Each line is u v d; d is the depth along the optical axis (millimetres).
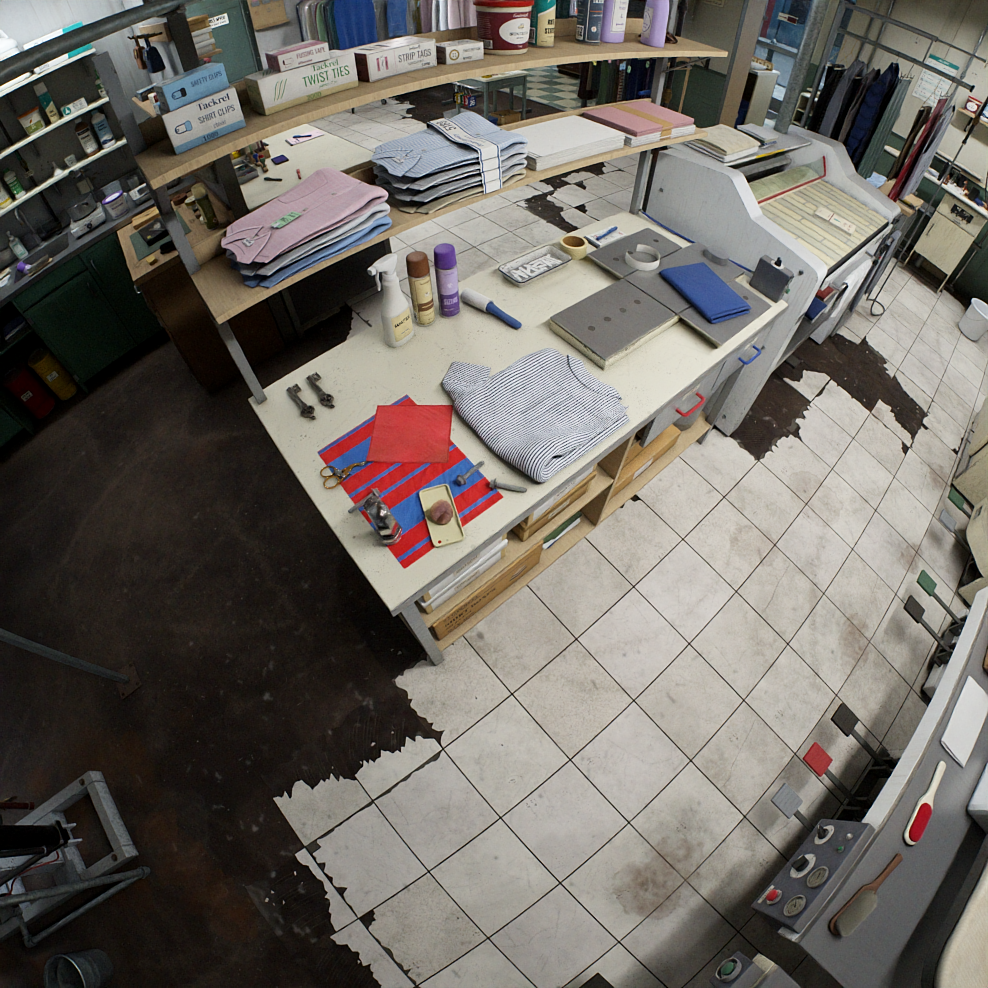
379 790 1564
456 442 1223
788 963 1141
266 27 4330
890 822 793
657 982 1166
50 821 1293
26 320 1985
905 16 2179
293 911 1311
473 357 1372
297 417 1271
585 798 1548
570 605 1924
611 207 3501
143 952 1138
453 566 1064
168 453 2321
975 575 1801
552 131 1156
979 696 907
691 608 1904
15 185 1701
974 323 2805
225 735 1637
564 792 1562
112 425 2437
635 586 1959
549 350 1343
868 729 1588
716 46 3032
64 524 2099
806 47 1524
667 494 2176
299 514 2136
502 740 1663
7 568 1954
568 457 1175
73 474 2264
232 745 1619
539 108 4862
